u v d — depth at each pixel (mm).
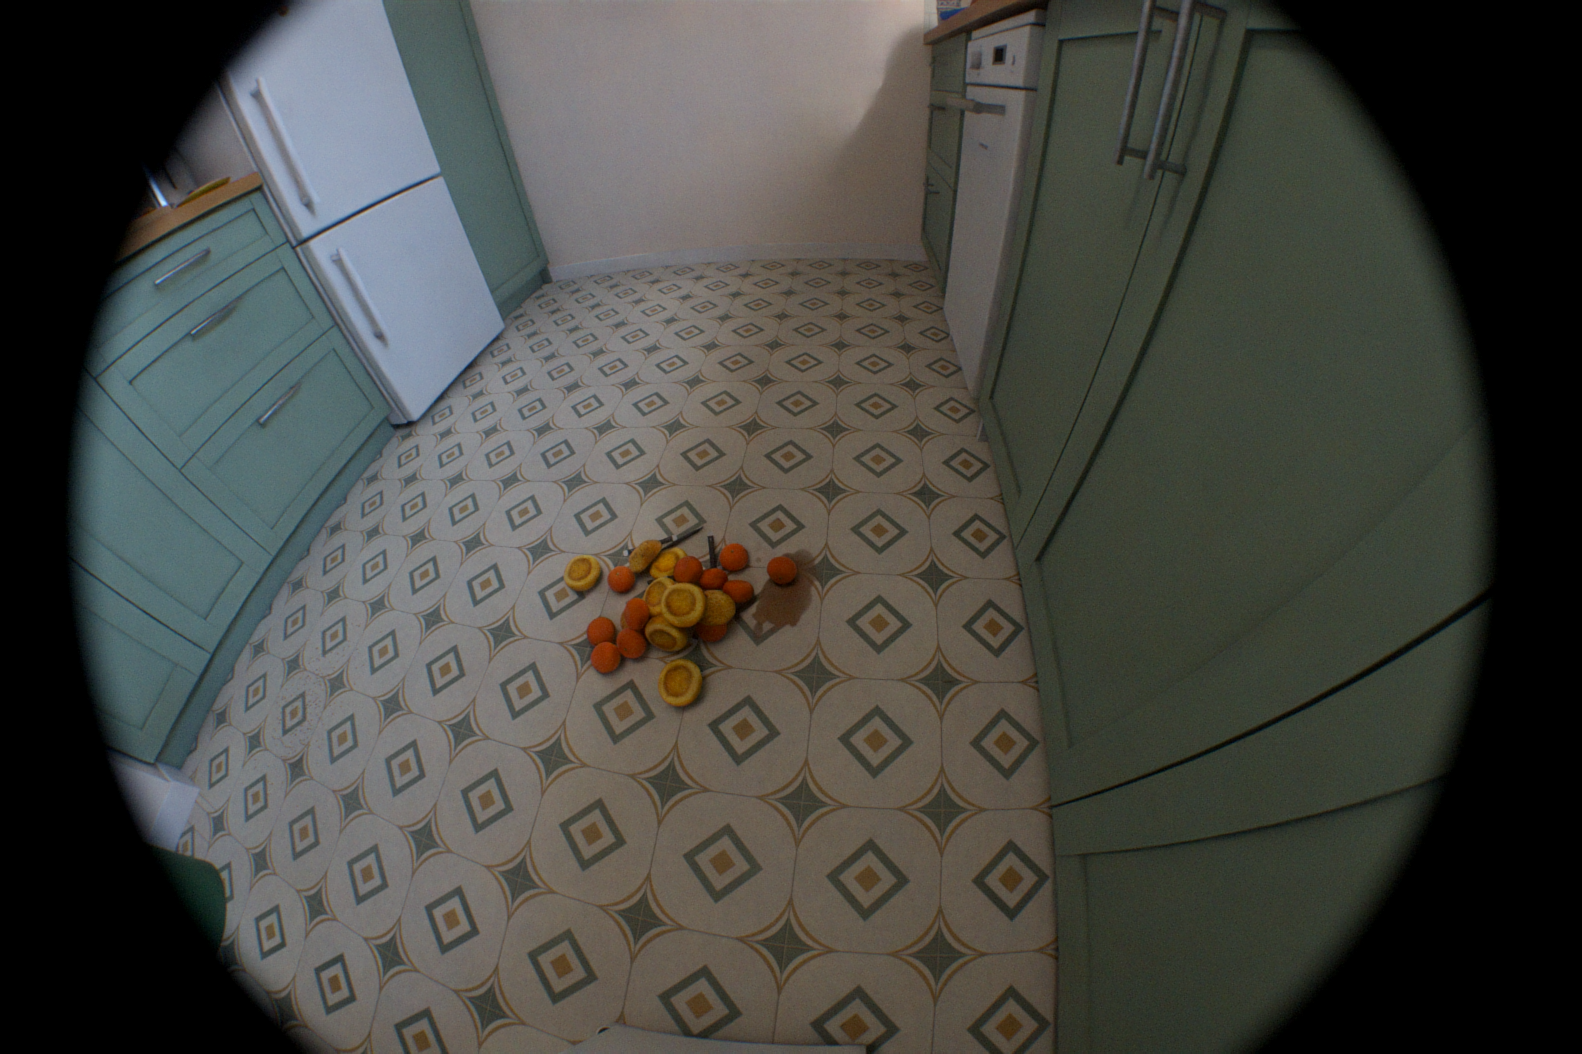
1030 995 393
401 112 910
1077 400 508
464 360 1437
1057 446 570
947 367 1251
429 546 960
